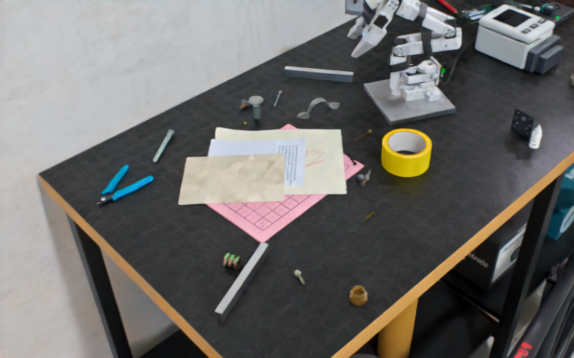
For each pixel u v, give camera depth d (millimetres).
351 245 1223
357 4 1411
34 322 1616
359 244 1225
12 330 1579
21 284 1533
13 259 1484
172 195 1336
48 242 1530
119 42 1411
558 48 1651
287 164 1397
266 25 1692
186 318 1105
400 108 1523
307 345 1060
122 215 1295
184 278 1170
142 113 1545
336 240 1233
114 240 1244
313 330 1082
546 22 1659
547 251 2154
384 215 1281
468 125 1496
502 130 1479
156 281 1166
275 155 1417
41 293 1588
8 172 1371
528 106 1547
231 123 1518
